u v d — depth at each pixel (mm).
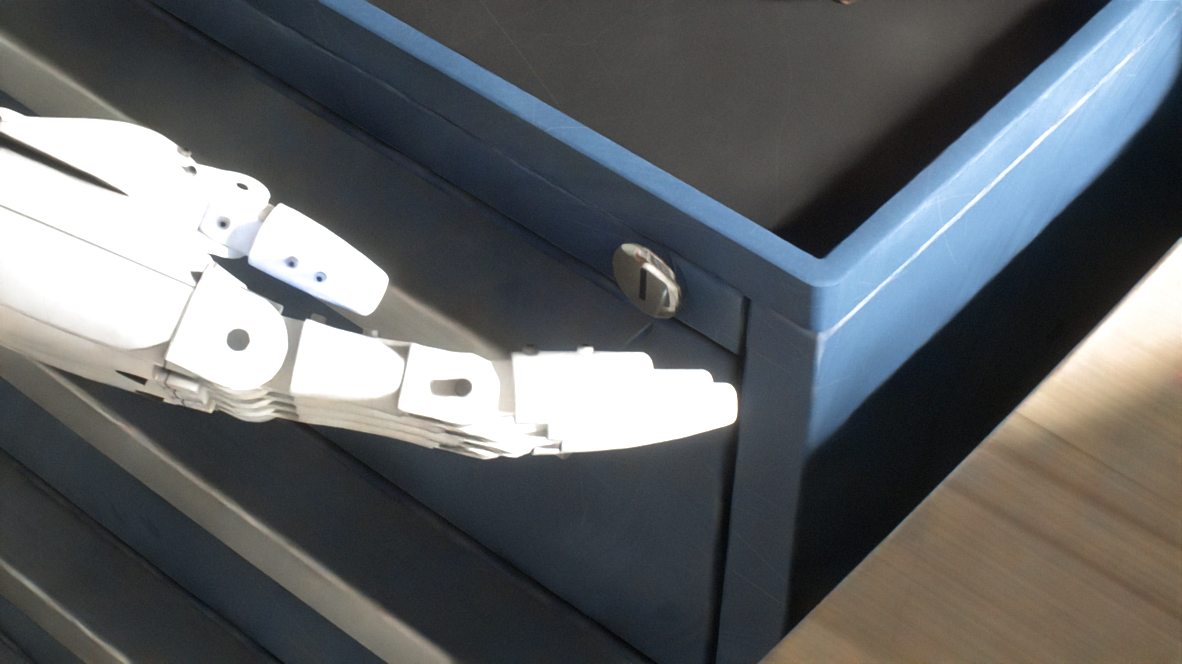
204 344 438
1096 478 597
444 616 766
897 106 664
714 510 681
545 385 440
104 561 966
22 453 987
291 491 804
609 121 663
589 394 441
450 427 452
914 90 669
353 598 776
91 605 951
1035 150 663
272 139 711
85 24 750
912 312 649
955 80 671
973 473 599
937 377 685
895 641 565
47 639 1074
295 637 902
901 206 623
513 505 752
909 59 678
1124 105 700
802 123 661
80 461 952
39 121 540
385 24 678
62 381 843
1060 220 702
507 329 656
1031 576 576
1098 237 733
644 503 703
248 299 440
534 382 440
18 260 440
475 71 664
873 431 667
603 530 725
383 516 796
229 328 439
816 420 634
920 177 630
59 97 742
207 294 440
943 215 636
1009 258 685
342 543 788
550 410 441
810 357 619
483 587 774
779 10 694
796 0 697
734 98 668
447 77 665
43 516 983
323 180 698
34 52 742
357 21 681
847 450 659
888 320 640
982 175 643
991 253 673
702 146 655
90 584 958
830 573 692
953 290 664
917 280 642
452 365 441
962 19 689
